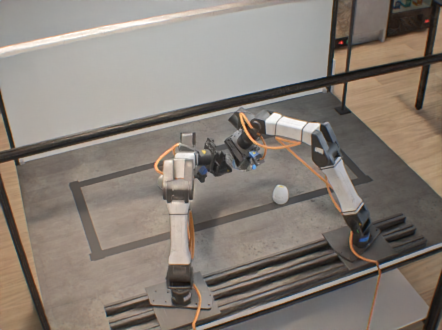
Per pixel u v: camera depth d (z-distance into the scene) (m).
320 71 2.956
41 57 2.369
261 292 1.966
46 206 2.371
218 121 2.831
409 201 2.351
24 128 2.521
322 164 1.969
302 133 1.973
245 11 2.604
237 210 2.332
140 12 2.422
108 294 2.007
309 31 2.792
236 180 2.478
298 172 2.512
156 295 1.941
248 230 2.242
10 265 3.182
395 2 5.256
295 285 1.985
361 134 2.725
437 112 4.310
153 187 2.453
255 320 2.585
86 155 2.639
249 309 1.947
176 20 1.811
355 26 5.024
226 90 2.810
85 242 2.206
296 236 2.212
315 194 2.398
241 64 2.758
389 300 2.650
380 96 4.494
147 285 2.037
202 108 1.419
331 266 2.048
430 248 2.156
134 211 2.339
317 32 2.813
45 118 2.534
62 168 2.568
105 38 2.430
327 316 2.591
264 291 1.969
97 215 2.324
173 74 2.652
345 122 2.805
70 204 2.379
